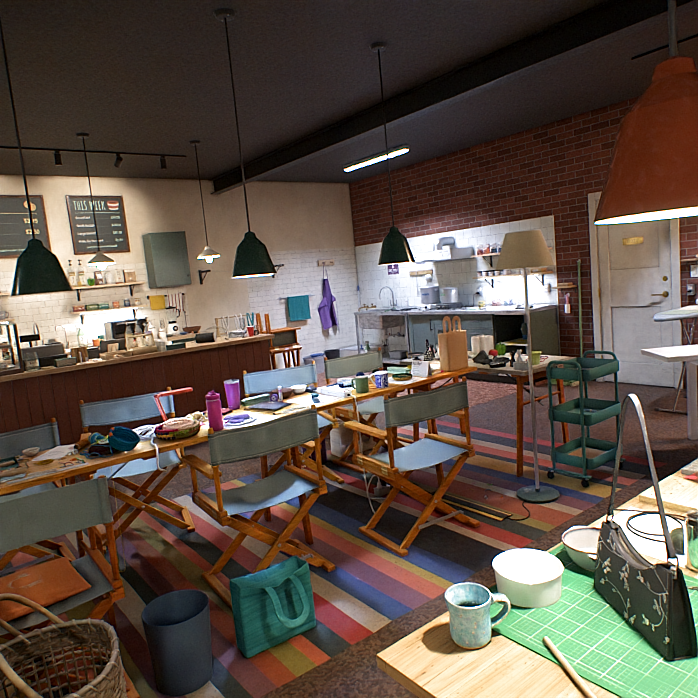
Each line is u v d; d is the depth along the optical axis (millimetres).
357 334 9184
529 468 4151
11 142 5454
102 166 6796
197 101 4783
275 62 4098
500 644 1133
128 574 3139
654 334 6170
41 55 3616
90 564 2303
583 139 6451
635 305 6273
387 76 4615
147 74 4094
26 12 3070
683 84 938
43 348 5192
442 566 2908
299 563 2548
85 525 2039
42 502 1962
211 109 5031
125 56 3752
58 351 5267
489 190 7542
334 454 4891
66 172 6929
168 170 7367
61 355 5265
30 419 5056
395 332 9392
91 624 1902
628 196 957
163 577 3068
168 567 3175
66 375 5217
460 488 3902
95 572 2232
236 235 8553
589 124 6373
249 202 8660
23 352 5098
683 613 1044
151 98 4602
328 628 2484
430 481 4082
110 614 2633
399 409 3008
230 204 8477
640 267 6181
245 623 2319
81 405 3653
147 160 6710
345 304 9817
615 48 4473
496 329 7082
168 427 2886
